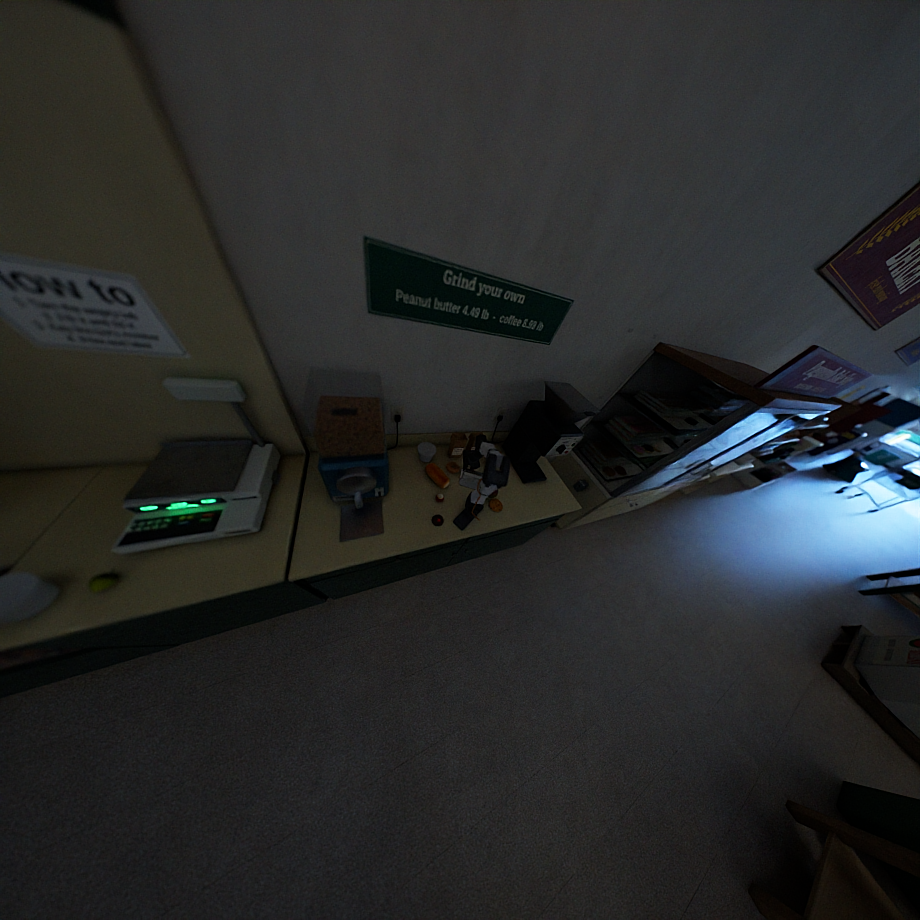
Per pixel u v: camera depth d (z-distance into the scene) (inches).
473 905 34.61
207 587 26.52
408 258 26.30
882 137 31.79
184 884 30.66
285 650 47.94
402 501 41.88
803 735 61.62
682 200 30.37
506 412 54.85
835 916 38.42
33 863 29.30
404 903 33.43
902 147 33.74
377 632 53.75
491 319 35.13
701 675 65.51
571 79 20.13
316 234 22.77
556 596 70.57
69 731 35.92
